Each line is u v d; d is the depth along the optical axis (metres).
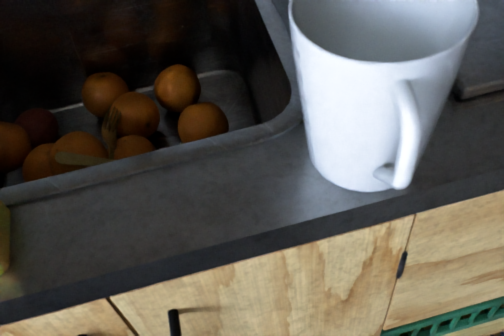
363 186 0.386
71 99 0.784
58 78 0.752
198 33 0.754
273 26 0.534
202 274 0.409
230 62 0.794
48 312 0.394
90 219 0.404
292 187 0.405
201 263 0.395
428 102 0.312
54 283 0.371
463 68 0.449
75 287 0.376
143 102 0.686
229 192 0.408
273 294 0.472
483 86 0.435
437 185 0.394
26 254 0.389
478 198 0.427
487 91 0.441
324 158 0.381
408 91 0.279
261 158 0.427
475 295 0.621
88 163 0.576
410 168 0.293
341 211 0.387
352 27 0.393
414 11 0.367
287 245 0.407
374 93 0.297
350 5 0.379
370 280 0.504
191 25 0.741
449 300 0.611
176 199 0.408
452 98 0.448
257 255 0.407
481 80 0.437
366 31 0.396
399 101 0.278
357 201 0.391
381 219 0.413
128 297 0.408
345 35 0.396
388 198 0.390
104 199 0.415
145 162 0.431
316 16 0.368
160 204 0.407
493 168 0.399
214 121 0.659
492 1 0.505
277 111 0.574
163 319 0.455
